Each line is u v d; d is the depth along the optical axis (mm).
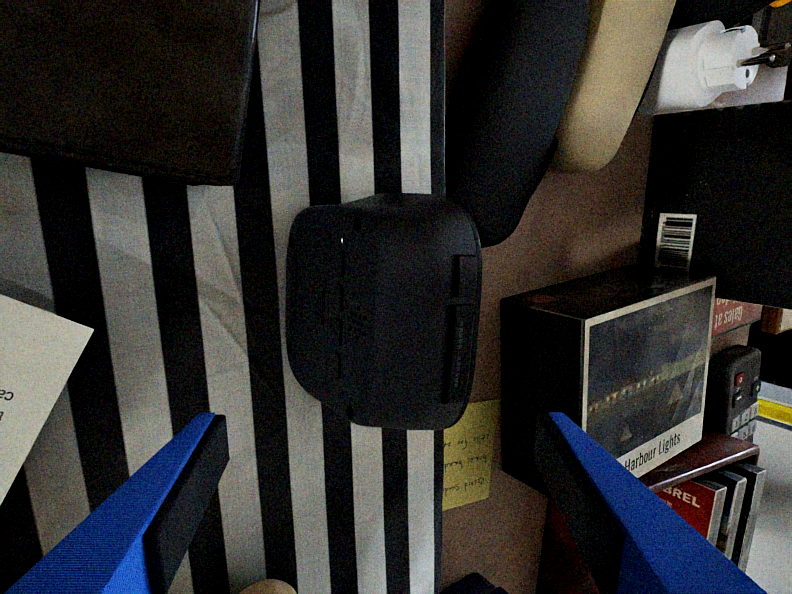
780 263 348
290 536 229
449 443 351
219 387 200
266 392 210
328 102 202
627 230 415
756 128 352
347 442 236
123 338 179
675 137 395
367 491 247
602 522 70
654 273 389
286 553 230
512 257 352
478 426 362
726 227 373
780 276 349
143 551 68
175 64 145
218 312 194
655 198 412
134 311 179
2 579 172
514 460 370
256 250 198
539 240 364
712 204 379
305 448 225
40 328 154
